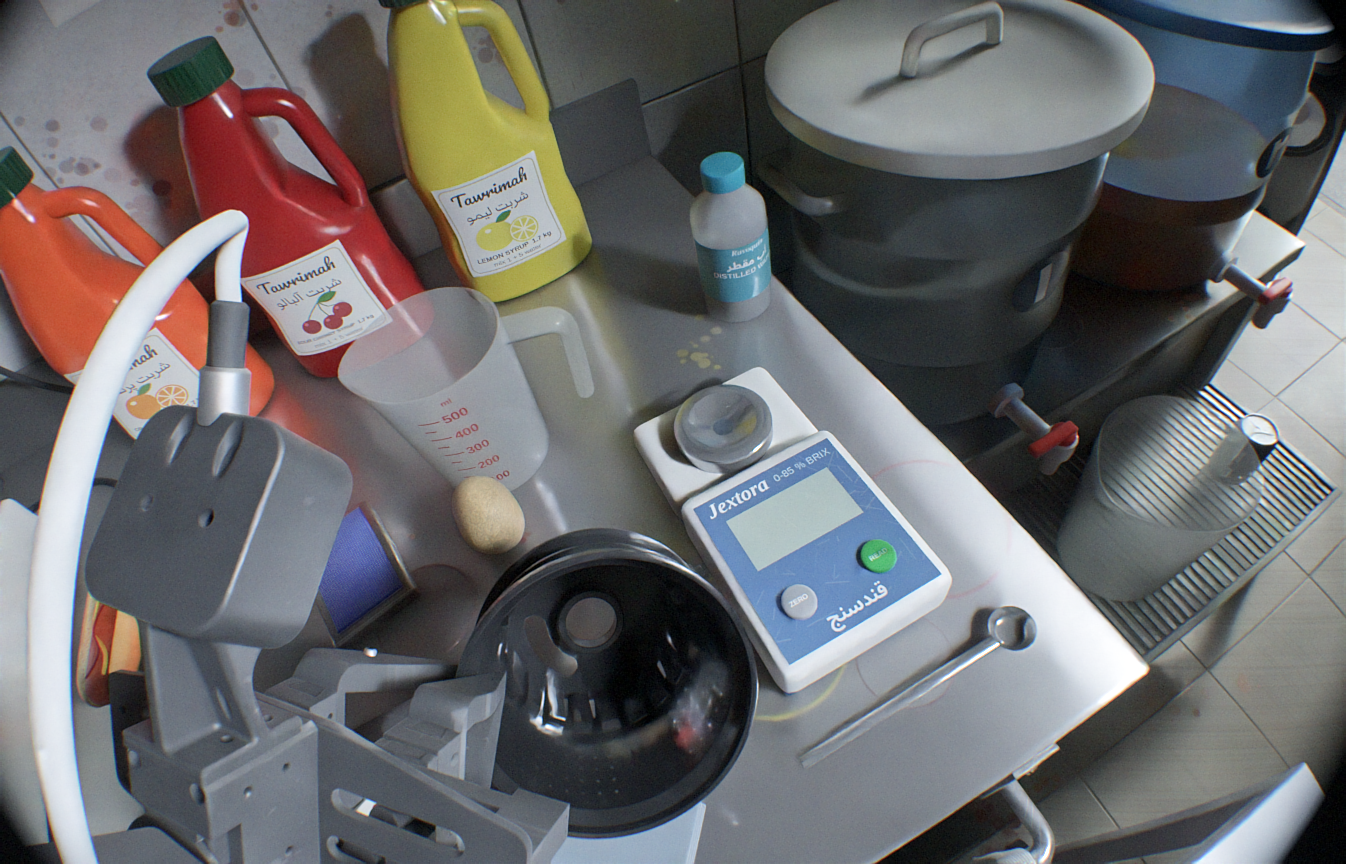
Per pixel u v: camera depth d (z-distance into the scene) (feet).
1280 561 3.585
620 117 2.116
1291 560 3.570
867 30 1.998
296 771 0.505
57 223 1.326
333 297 1.658
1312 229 5.093
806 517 1.185
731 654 0.895
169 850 0.389
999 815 3.164
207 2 1.445
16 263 1.277
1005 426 2.405
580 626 1.277
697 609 0.969
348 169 1.552
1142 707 3.315
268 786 0.477
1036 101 1.617
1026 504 3.330
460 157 1.569
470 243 1.748
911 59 1.739
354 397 1.788
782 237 2.847
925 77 1.769
